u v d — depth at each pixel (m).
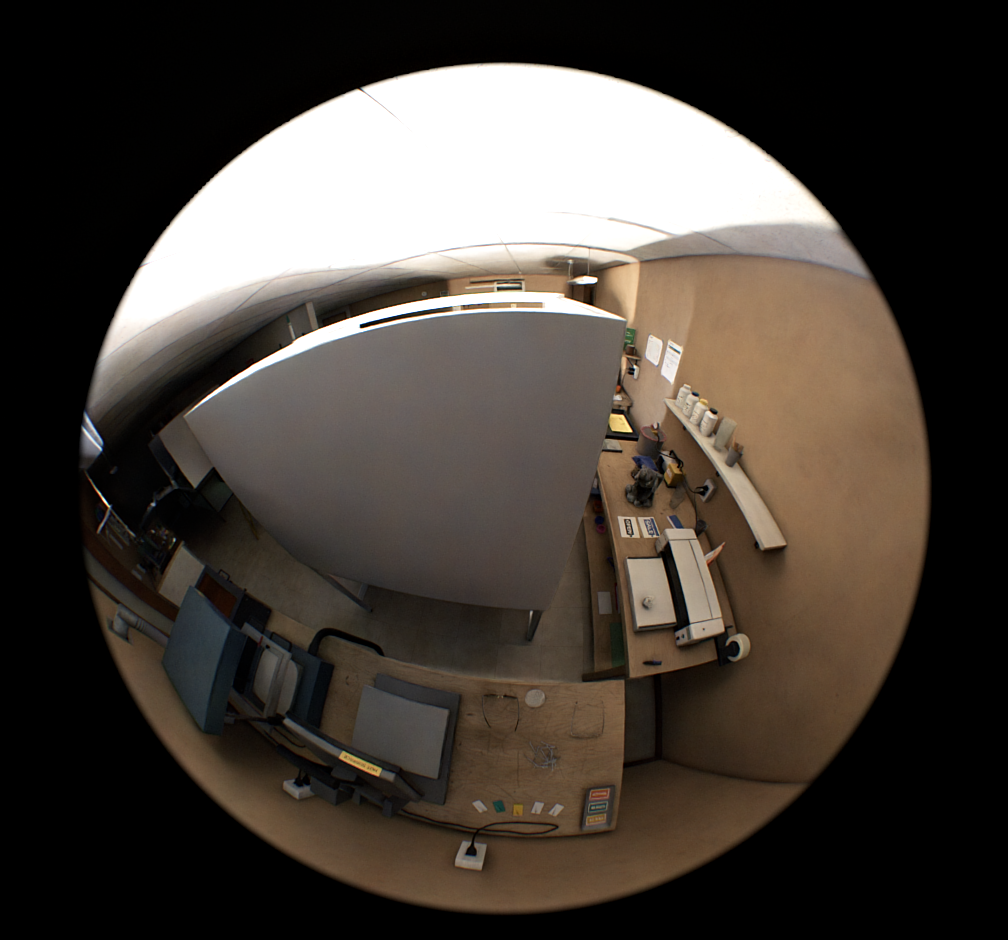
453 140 0.153
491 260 2.239
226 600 0.745
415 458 0.415
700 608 0.682
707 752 0.457
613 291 2.247
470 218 0.734
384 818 0.232
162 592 0.625
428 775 0.368
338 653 0.721
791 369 0.434
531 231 1.002
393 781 0.200
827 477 0.336
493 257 2.020
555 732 0.548
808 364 0.344
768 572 0.584
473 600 0.919
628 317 1.983
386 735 0.449
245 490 0.609
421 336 0.264
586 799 0.332
